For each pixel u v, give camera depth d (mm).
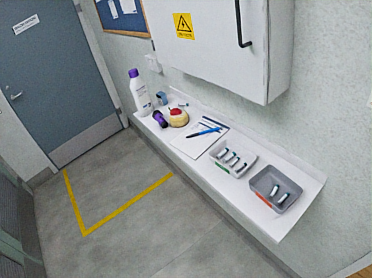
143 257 1320
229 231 1372
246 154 636
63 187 1937
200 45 478
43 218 1666
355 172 408
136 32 941
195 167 652
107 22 1232
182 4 437
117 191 1801
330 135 430
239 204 530
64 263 1314
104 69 1991
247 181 579
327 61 346
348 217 483
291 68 428
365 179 388
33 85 1580
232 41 390
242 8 321
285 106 508
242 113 675
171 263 1265
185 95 918
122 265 1287
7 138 1587
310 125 469
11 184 1562
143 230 1482
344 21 270
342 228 521
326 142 450
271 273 1095
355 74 308
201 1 386
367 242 444
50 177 2080
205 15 404
